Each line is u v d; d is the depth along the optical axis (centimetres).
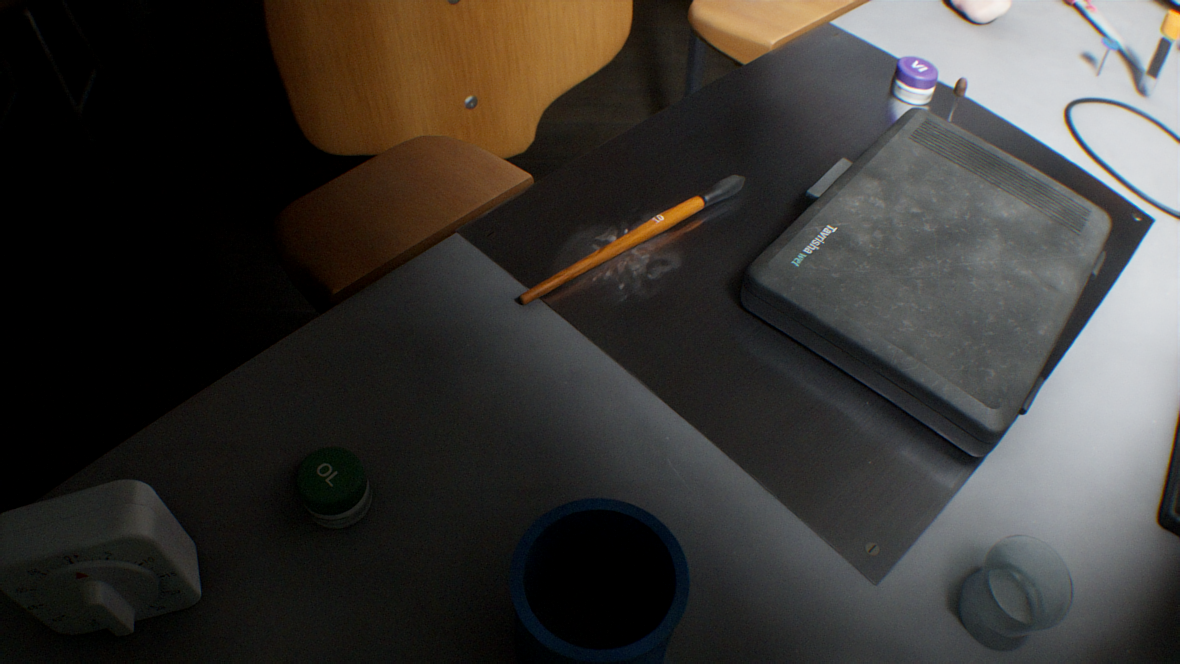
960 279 37.9
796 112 50.7
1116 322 39.1
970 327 36.1
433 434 38.6
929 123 45.2
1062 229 39.5
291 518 36.6
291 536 36.1
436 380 40.4
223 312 157.7
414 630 33.2
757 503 35.1
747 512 34.9
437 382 40.3
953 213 40.6
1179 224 43.3
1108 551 31.7
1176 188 45.3
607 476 36.6
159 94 207.2
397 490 37.1
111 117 203.5
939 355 35.3
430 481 37.2
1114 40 55.4
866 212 41.0
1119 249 42.1
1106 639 29.5
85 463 139.8
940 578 32.2
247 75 207.7
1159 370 37.0
